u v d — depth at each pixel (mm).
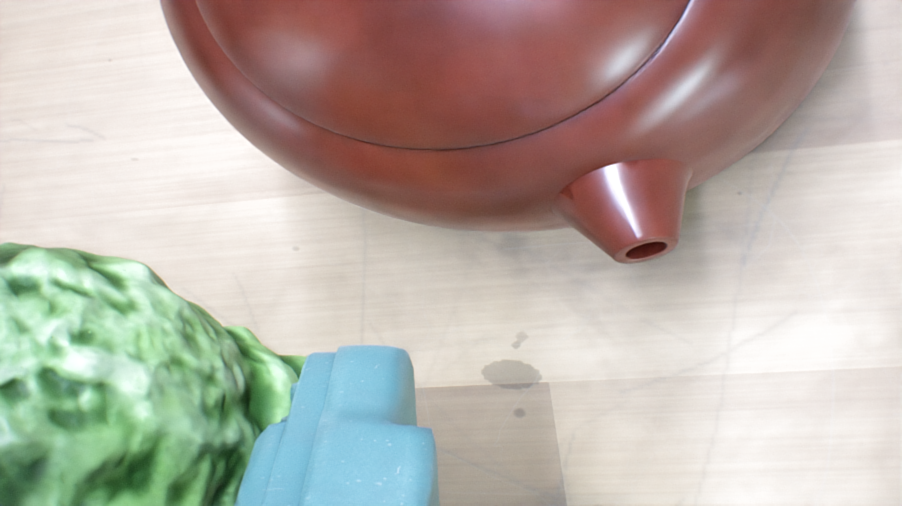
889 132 213
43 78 258
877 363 218
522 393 237
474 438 240
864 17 212
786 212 219
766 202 220
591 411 233
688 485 230
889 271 216
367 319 244
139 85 252
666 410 229
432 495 122
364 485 121
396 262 241
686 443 229
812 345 221
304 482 121
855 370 219
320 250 245
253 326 251
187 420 147
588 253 230
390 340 243
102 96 255
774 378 223
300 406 138
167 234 254
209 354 155
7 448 136
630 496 233
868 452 220
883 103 213
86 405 141
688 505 230
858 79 214
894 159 213
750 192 221
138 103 252
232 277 251
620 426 232
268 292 249
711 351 226
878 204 215
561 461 236
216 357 156
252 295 250
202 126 249
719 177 222
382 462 125
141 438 143
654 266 227
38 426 138
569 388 234
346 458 125
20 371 140
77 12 254
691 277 225
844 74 214
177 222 253
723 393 226
